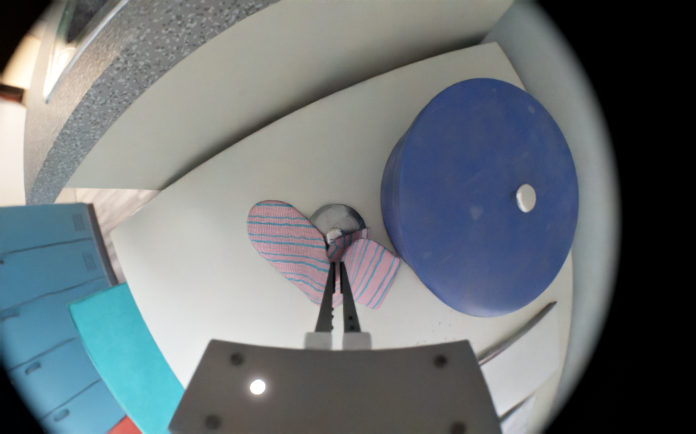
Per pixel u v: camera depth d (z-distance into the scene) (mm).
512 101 112
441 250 137
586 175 127
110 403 804
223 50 132
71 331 825
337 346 250
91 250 1182
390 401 65
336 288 185
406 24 156
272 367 87
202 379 82
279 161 246
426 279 142
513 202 118
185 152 258
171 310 302
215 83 165
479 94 119
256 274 264
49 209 934
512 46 159
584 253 151
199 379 82
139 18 84
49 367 586
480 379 60
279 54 161
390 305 233
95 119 124
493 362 193
